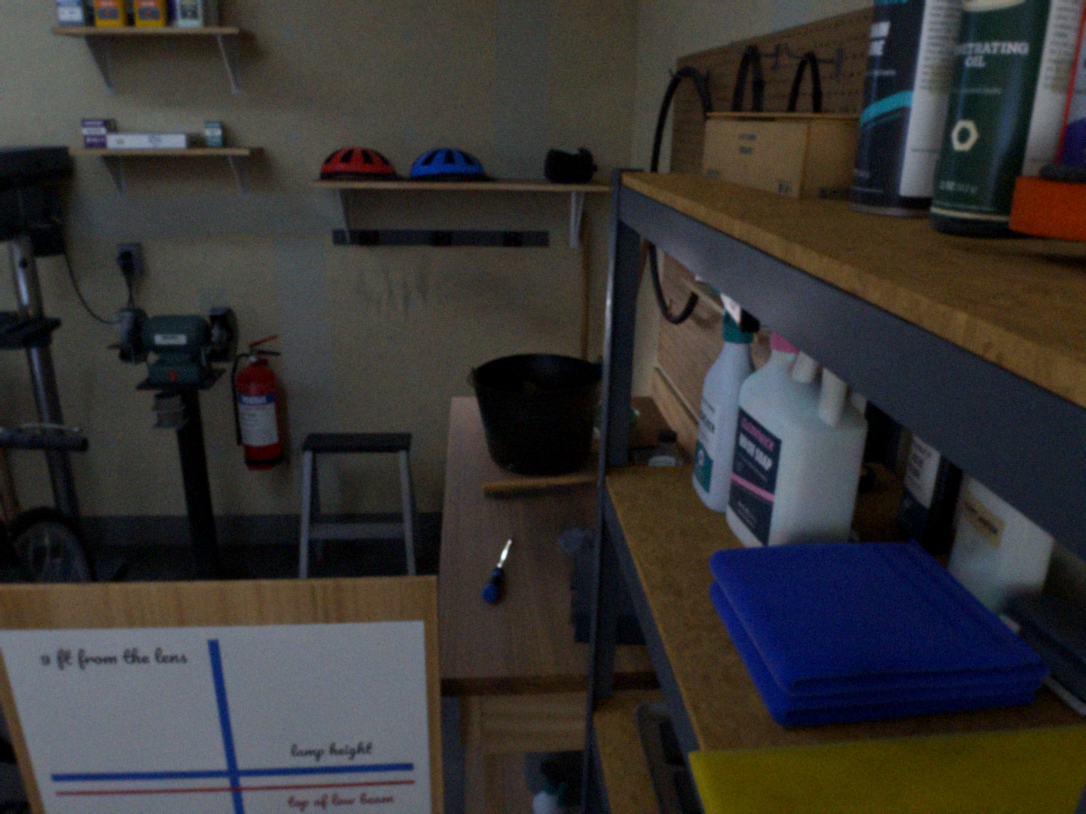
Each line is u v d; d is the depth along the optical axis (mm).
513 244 3068
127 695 1088
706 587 815
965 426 278
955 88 486
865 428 785
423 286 3109
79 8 2509
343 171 2712
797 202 659
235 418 3100
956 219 448
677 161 2226
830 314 386
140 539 3356
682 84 2162
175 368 2684
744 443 871
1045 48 448
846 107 1206
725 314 976
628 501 994
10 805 1665
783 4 1506
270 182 2935
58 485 2928
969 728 625
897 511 983
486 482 1883
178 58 2770
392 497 3388
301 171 2932
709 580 827
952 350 286
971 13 467
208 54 2774
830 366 386
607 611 1172
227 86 2814
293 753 1147
